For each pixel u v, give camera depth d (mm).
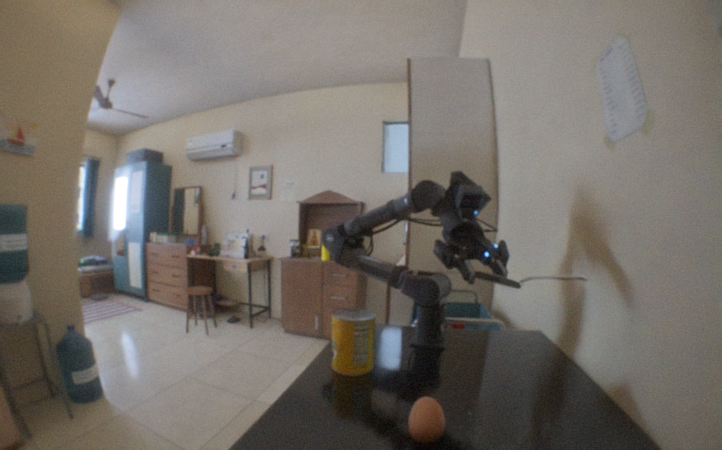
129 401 1242
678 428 149
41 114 922
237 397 1576
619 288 340
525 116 787
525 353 515
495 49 1032
